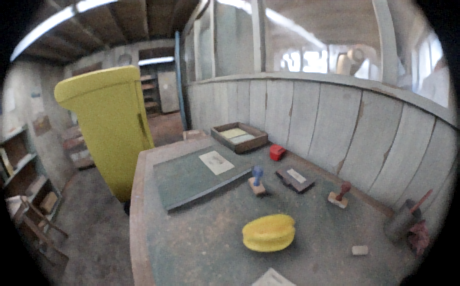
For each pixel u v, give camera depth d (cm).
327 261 12.6
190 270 14.9
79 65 111.6
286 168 40.9
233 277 14.0
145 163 48.0
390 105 15.2
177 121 388.1
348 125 29.3
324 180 34.7
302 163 45.1
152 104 452.2
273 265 15.4
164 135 281.5
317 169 40.5
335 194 26.5
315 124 40.9
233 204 30.8
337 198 24.7
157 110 513.5
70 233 37.6
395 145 15.2
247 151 56.1
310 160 45.7
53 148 76.7
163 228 23.0
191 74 205.2
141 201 29.6
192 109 204.4
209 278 13.7
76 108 41.9
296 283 10.8
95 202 88.5
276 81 51.7
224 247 20.0
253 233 18.4
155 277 11.9
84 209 73.0
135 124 87.5
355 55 47.8
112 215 81.9
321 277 10.0
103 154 66.0
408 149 11.0
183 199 28.9
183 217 26.7
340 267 10.0
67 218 49.2
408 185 9.9
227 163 43.5
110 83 59.9
